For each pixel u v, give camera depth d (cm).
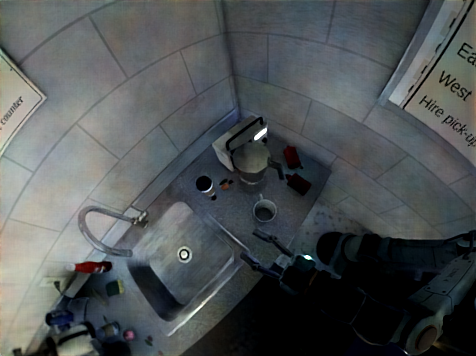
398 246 21.3
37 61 10.9
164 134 52.9
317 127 52.5
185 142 64.5
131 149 44.6
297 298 100.6
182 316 39.8
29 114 14.0
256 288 110.9
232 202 60.9
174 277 61.9
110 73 26.1
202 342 87.5
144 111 41.0
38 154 19.5
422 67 13.8
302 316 91.2
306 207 55.4
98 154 35.2
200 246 68.9
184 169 72.3
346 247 40.3
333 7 18.4
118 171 44.3
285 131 68.0
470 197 14.9
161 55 33.5
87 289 44.5
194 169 71.4
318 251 56.1
